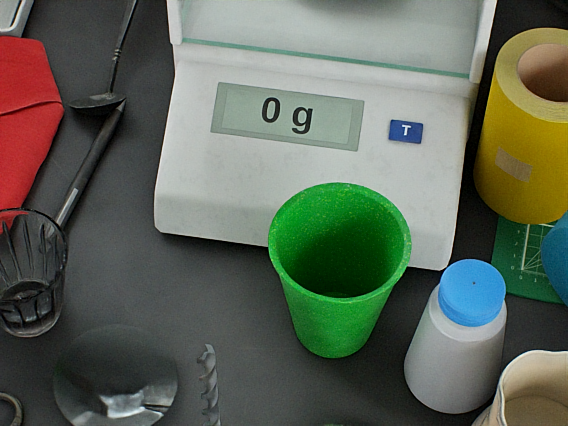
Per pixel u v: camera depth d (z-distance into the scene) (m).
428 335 0.786
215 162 0.884
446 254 0.876
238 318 0.868
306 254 0.836
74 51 0.997
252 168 0.882
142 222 0.910
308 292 0.759
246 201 0.877
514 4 1.031
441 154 0.878
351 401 0.835
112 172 0.934
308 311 0.786
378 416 0.829
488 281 0.758
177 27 0.874
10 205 0.897
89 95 0.973
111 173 0.933
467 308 0.750
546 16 1.024
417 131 0.879
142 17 1.017
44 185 0.926
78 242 0.900
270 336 0.861
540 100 0.824
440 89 0.884
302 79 0.893
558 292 0.858
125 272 0.887
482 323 0.759
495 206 0.911
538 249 0.899
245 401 0.834
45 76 0.969
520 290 0.880
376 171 0.877
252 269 0.890
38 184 0.927
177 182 0.882
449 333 0.770
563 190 0.881
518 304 0.877
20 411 0.822
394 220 0.792
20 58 0.972
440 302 0.765
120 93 0.974
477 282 0.758
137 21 1.015
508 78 0.833
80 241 0.900
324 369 0.848
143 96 0.973
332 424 0.808
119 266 0.890
